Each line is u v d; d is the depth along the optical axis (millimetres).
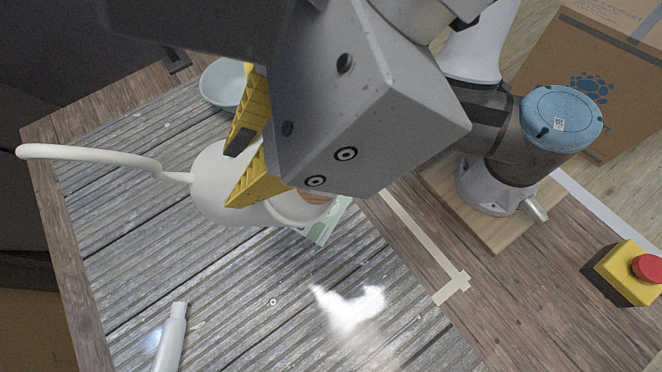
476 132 381
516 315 459
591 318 452
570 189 545
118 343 474
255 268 512
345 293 486
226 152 212
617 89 1063
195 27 52
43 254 870
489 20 327
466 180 505
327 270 504
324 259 512
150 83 720
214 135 640
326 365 444
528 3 1790
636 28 956
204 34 54
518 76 1312
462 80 355
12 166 893
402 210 543
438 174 551
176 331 443
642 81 994
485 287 479
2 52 1076
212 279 509
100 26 1197
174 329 442
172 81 719
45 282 841
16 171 892
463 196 524
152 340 473
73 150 141
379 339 455
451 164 558
